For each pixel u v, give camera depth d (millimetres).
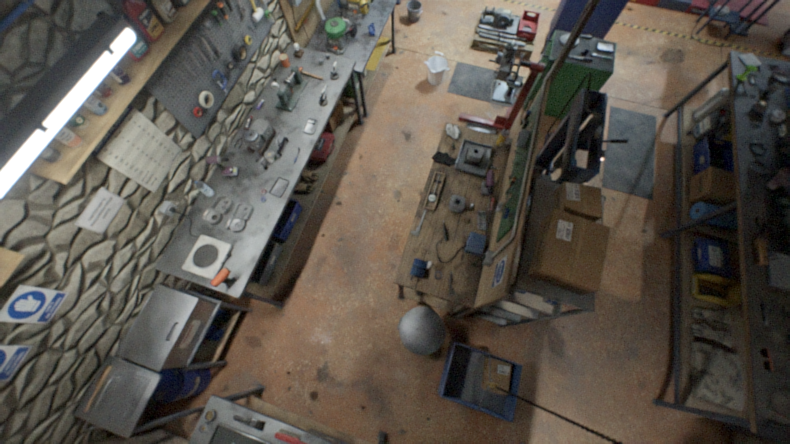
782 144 2701
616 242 3318
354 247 3323
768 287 2272
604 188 3544
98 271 1943
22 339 1658
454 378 2848
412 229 2433
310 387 2856
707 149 3255
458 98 4017
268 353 2961
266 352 2964
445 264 2333
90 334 2010
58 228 1671
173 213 2302
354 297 3138
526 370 2890
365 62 3290
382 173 3638
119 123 1808
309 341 2995
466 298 2244
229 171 2555
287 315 3082
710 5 4254
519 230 1661
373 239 3353
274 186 2572
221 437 2047
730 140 3351
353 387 2852
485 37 4196
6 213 1453
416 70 4191
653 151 3706
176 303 2278
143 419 2682
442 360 2926
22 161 931
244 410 2111
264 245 2400
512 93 3327
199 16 2081
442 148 2693
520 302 1938
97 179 1786
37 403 1822
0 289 1511
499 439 2701
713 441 2682
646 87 4054
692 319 2822
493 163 2636
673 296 3115
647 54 4256
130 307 2238
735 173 2647
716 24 4446
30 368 1735
